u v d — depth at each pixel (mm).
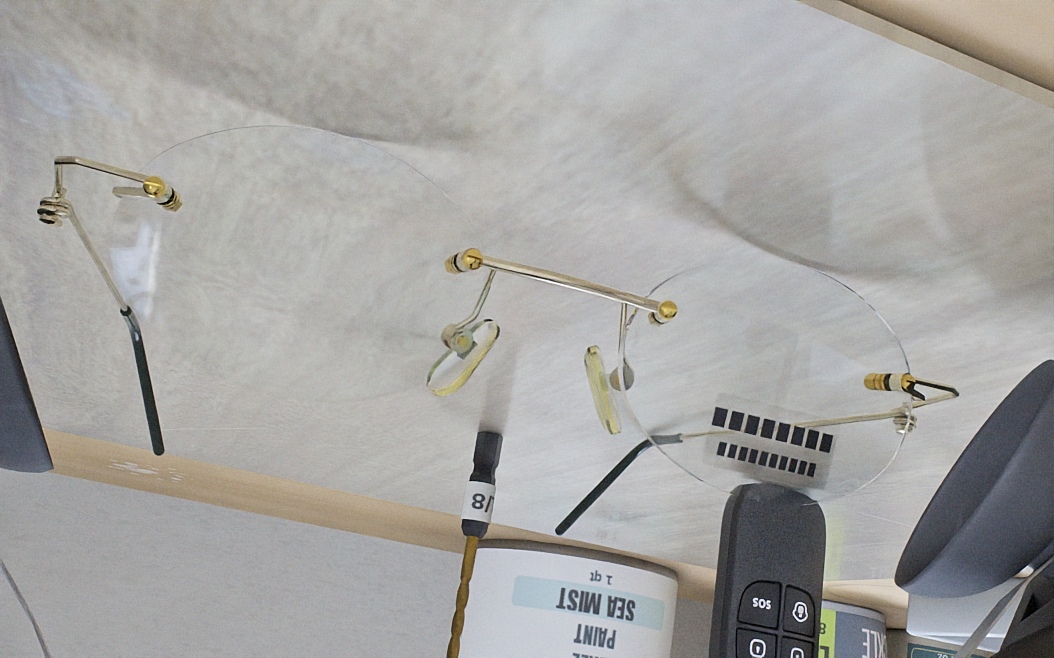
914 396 166
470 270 145
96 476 554
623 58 117
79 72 139
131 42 130
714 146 132
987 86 112
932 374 200
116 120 151
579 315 199
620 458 310
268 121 144
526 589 526
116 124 152
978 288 161
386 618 674
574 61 119
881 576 452
